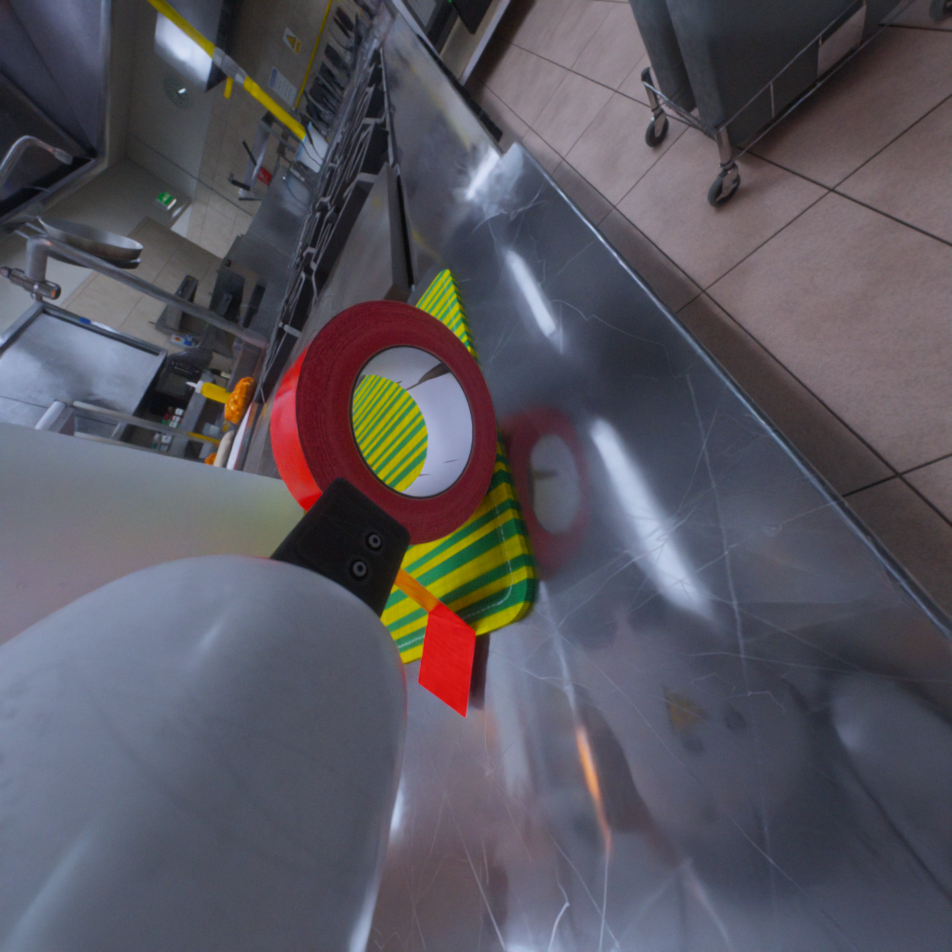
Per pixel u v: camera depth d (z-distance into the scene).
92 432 2.546
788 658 0.064
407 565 0.163
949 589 0.530
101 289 3.505
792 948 0.055
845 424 0.669
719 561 0.076
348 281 0.458
